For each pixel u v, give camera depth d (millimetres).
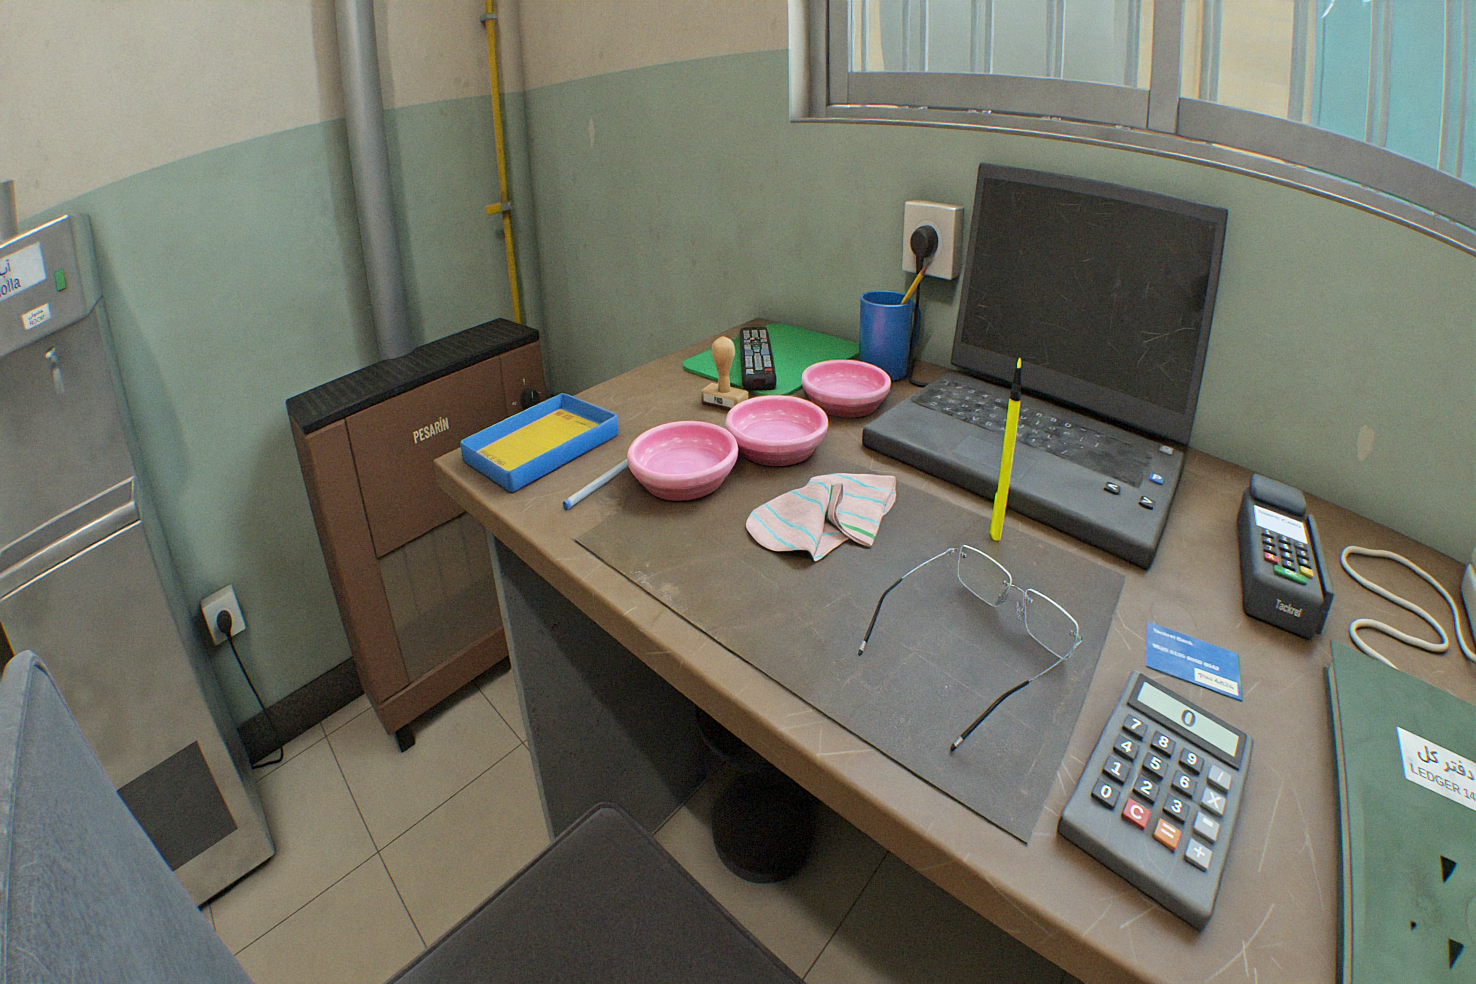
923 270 851
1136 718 374
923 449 692
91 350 815
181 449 1124
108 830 269
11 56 655
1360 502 561
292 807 1275
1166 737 357
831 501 617
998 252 817
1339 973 215
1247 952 249
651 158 1297
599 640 1026
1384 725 306
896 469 707
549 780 1008
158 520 1065
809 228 1075
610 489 700
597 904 635
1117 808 327
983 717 389
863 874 1160
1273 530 492
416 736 1471
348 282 1344
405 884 1150
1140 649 449
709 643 496
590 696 1039
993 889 321
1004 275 814
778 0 978
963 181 859
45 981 144
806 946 1054
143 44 870
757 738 440
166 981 264
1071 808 333
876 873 1159
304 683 1450
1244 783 334
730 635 500
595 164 1432
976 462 661
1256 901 270
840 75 1018
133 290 979
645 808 1226
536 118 1548
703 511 651
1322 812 298
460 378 1342
